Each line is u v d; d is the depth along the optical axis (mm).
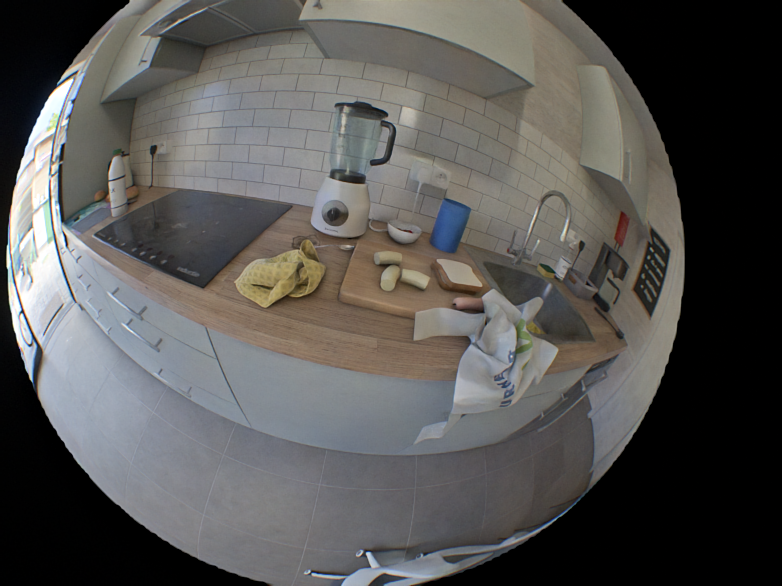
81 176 424
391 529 353
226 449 649
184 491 303
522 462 558
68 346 450
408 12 244
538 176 642
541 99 471
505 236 792
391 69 565
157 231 478
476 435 553
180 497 247
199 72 576
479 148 654
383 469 710
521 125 563
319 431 562
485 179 704
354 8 255
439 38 278
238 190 845
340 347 318
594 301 637
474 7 174
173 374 577
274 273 374
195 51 462
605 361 349
